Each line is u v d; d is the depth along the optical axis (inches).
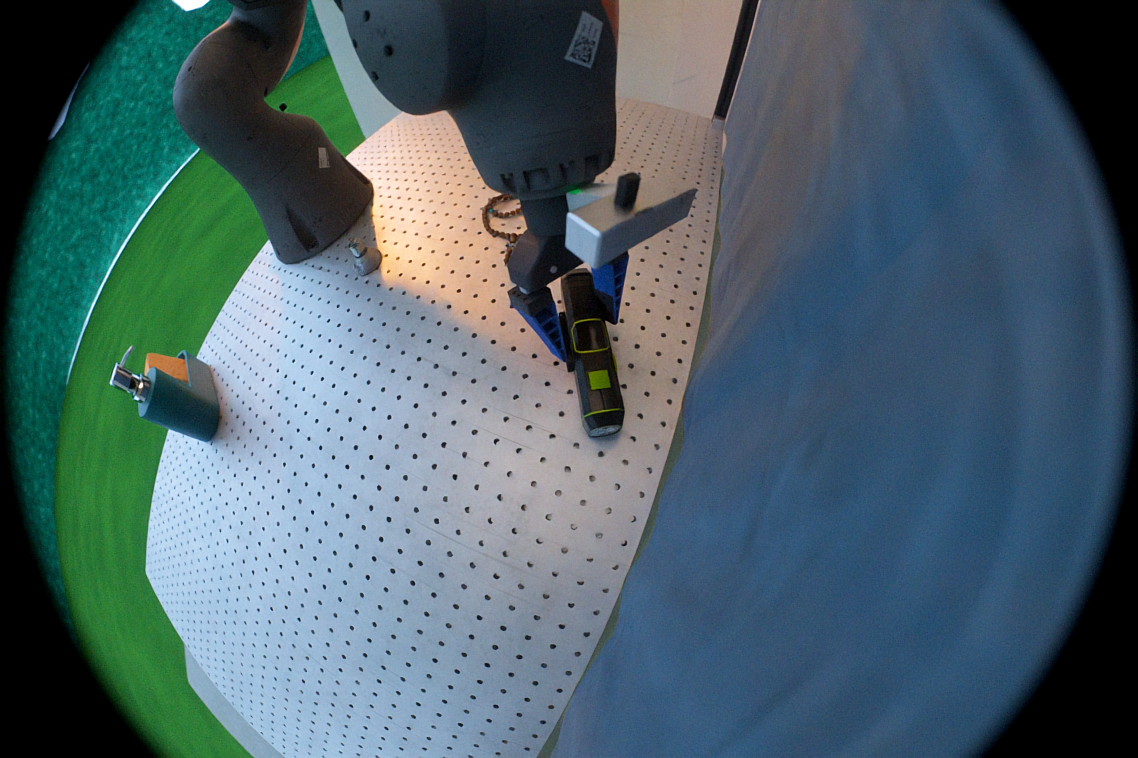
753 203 10.62
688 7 19.29
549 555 10.93
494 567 10.71
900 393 2.41
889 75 2.03
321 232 16.45
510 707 8.18
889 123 2.35
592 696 6.96
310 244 17.03
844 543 2.49
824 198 4.86
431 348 14.26
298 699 6.63
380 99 47.05
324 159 14.28
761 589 3.65
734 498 5.77
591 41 4.43
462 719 7.74
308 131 12.22
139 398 6.68
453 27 3.11
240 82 5.93
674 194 6.74
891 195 2.68
